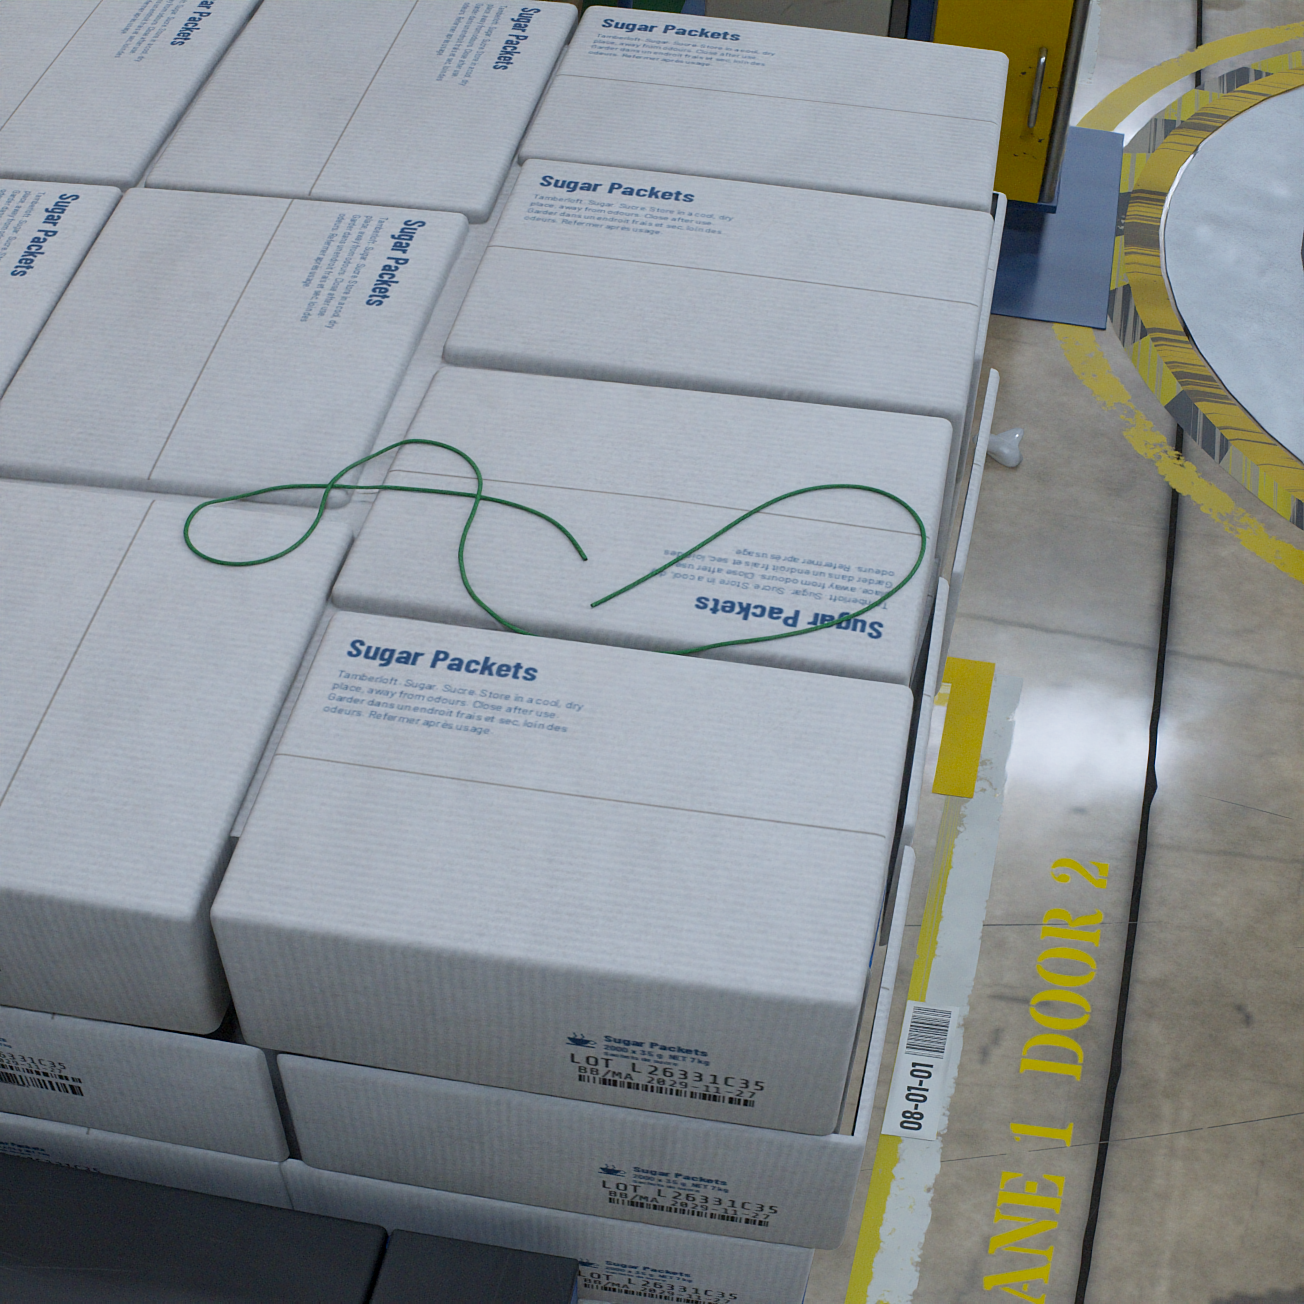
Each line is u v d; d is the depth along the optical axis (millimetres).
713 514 1697
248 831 1493
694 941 1443
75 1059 1659
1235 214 3770
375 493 1727
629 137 2019
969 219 1950
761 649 1609
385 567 1653
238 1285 1700
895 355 1822
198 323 1837
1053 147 3492
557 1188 1693
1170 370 3491
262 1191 1802
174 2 2176
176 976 1516
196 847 1481
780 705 1575
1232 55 4125
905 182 1981
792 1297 1801
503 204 1972
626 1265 1799
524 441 1749
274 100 2053
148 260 1890
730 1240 1725
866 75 2102
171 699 1565
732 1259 1753
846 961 1435
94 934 1483
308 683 1580
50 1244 1717
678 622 1623
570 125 2030
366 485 1732
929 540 1688
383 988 1488
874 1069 1605
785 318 1849
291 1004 1528
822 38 2145
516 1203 1740
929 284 1886
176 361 1805
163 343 1819
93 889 1457
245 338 1825
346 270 1882
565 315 1843
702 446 1748
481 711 1566
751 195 1962
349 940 1444
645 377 1807
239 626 1612
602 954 1435
